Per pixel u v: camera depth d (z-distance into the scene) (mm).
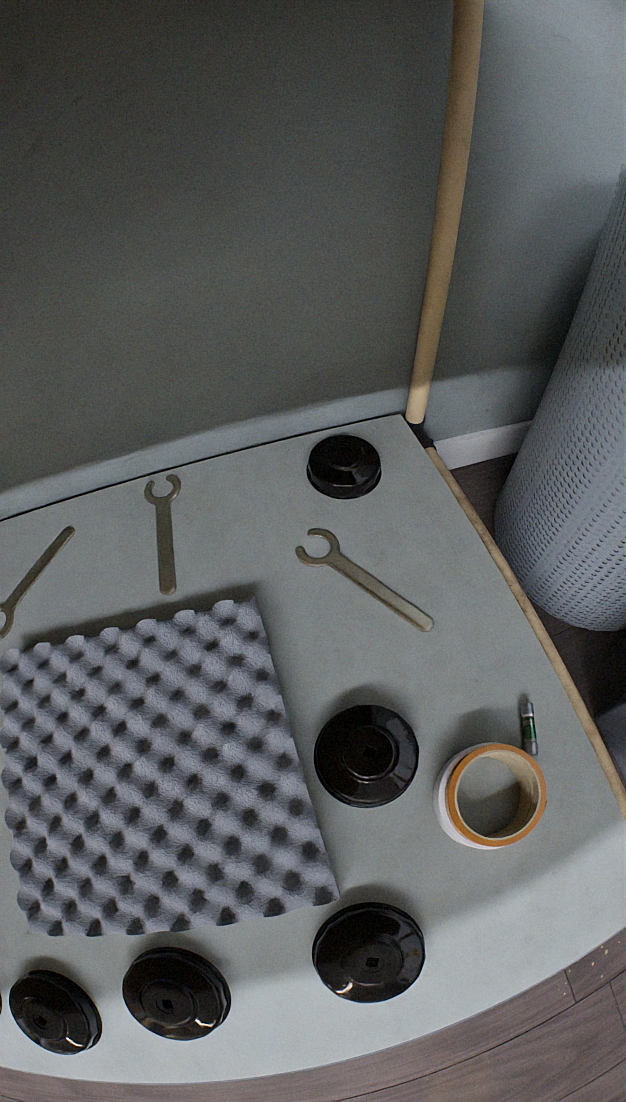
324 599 481
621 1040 248
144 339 464
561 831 327
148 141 295
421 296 531
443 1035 317
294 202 390
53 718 374
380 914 283
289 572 501
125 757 362
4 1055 158
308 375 585
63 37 182
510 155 384
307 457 602
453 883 310
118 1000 235
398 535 527
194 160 324
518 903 292
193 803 331
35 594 485
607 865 299
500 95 319
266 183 365
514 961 257
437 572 497
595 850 310
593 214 467
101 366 470
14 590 483
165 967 248
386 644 450
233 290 454
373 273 486
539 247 503
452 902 300
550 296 580
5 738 358
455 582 489
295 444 617
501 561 522
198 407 569
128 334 452
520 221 464
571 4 209
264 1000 248
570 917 274
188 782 349
